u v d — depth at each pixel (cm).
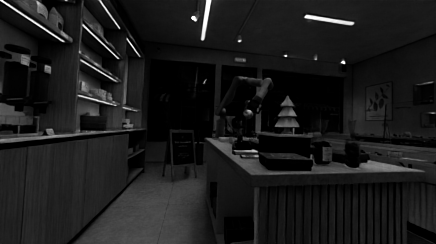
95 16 232.4
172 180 314.1
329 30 393.0
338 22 354.1
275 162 66.2
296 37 427.8
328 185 68.5
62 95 152.9
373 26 372.6
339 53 509.5
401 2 301.0
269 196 63.6
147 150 465.1
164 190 272.3
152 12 349.7
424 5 306.3
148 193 258.6
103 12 223.4
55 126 151.2
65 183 129.8
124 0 318.0
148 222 182.5
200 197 250.2
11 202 90.1
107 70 223.6
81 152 147.8
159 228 172.7
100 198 184.0
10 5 104.0
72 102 154.1
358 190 71.3
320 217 67.3
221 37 439.5
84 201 155.2
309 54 522.9
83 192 153.1
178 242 153.0
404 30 383.6
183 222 184.7
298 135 90.5
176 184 301.4
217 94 504.2
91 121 195.8
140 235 160.9
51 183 116.4
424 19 344.2
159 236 160.4
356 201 70.2
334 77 593.4
